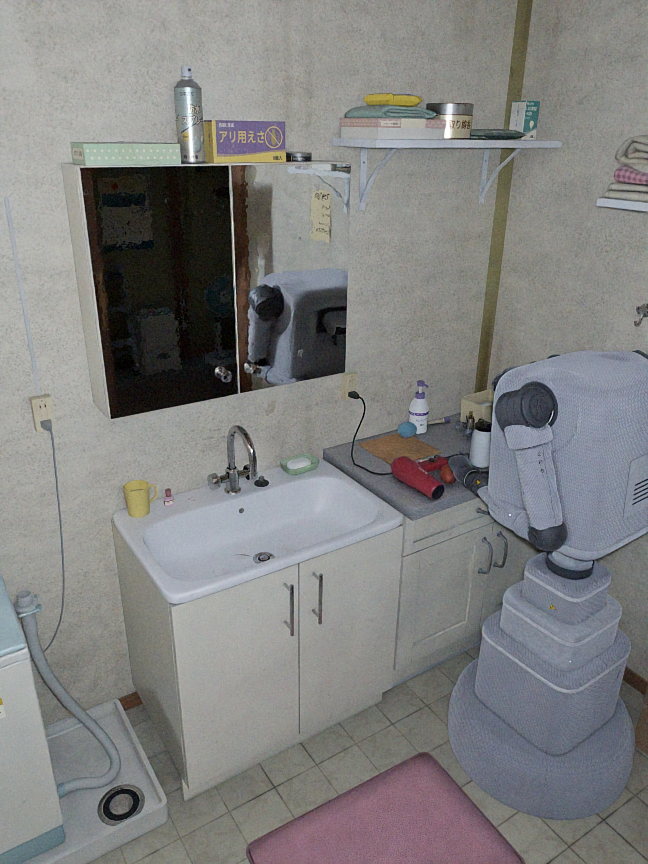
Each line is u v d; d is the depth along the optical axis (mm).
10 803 1686
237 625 1826
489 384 2769
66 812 1953
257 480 2217
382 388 2474
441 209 2332
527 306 2520
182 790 2017
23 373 1772
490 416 2562
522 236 2471
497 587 2485
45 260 1705
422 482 2088
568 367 1745
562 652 1895
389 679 2290
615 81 2056
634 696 2434
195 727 1875
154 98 1710
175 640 1728
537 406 1600
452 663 2572
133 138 1716
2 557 1916
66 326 1789
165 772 2121
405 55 2050
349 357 2341
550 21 2195
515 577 2543
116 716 2274
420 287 2404
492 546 2376
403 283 2355
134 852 1886
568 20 2142
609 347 2267
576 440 1596
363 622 2110
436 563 2249
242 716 1962
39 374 1795
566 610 1896
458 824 1963
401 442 2464
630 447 1607
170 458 2098
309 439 2372
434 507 2082
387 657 2241
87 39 1586
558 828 1968
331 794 2058
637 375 1665
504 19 2199
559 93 2223
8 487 1855
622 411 1556
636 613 2402
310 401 2316
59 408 1855
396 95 1905
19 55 1525
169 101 1732
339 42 1923
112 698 2302
